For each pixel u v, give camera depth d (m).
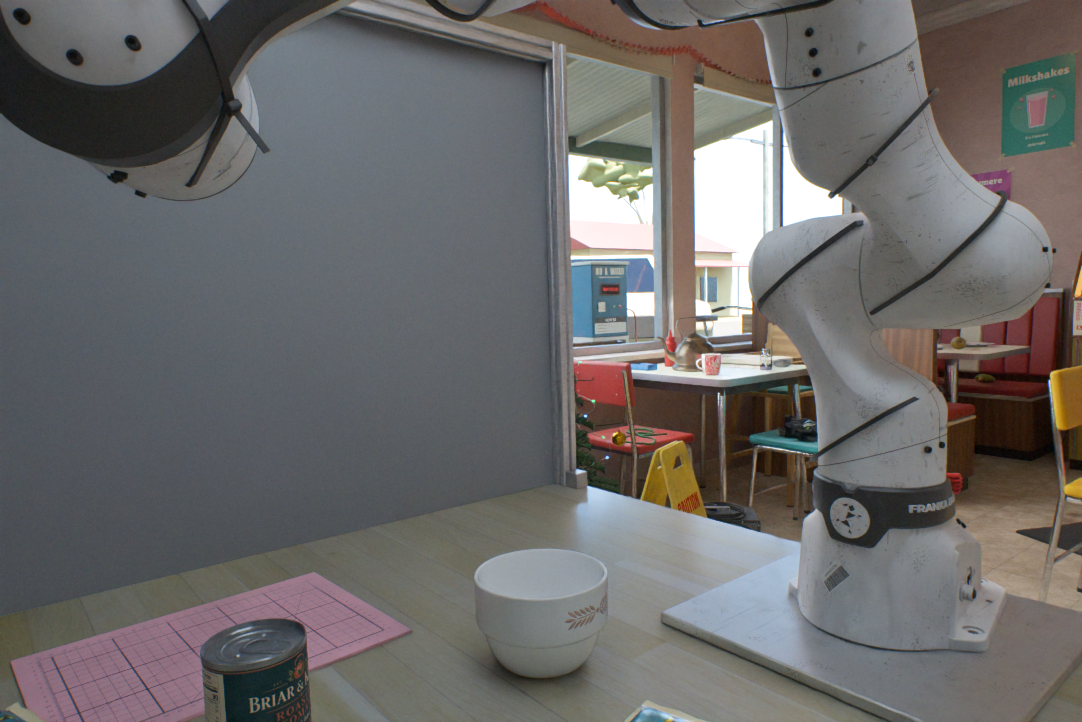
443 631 0.705
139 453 0.846
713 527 0.999
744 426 4.584
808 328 0.658
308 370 0.972
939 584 0.619
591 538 0.968
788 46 0.543
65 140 0.289
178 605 0.785
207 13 0.290
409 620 0.732
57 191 0.782
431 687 0.602
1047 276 0.565
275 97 0.926
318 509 0.991
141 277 0.838
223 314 0.899
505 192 1.167
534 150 1.201
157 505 0.862
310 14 0.321
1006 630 0.650
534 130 1.199
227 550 0.916
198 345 0.882
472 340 1.140
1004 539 3.095
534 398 1.228
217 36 0.292
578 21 3.562
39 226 0.774
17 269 0.763
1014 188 4.871
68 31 0.266
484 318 1.153
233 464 0.915
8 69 0.270
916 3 4.953
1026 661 0.595
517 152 1.178
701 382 3.123
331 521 1.004
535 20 3.348
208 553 0.902
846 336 0.645
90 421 0.813
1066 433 4.228
